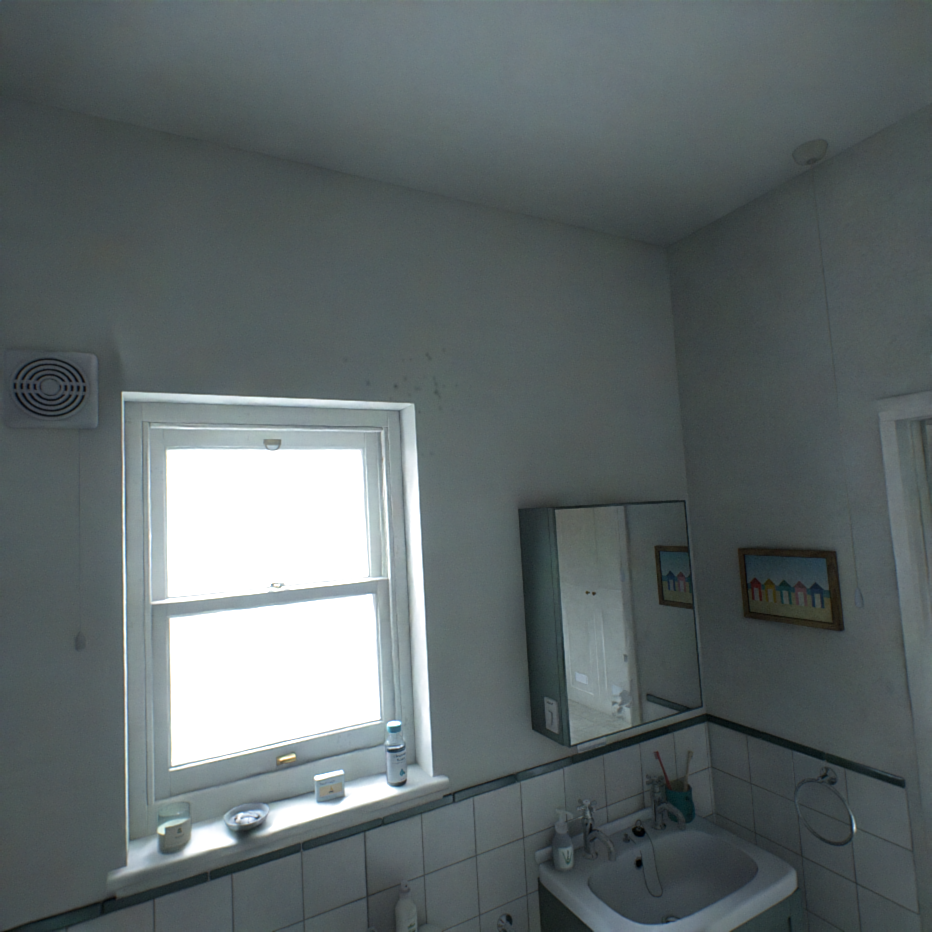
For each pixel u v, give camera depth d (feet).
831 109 4.707
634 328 6.722
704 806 6.481
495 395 5.736
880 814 5.052
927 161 4.717
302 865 4.468
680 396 6.948
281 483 5.351
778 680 5.897
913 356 4.822
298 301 4.900
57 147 4.179
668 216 6.347
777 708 5.909
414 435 5.313
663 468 6.723
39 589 3.883
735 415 6.299
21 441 3.915
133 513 4.497
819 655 5.531
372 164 5.111
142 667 4.426
